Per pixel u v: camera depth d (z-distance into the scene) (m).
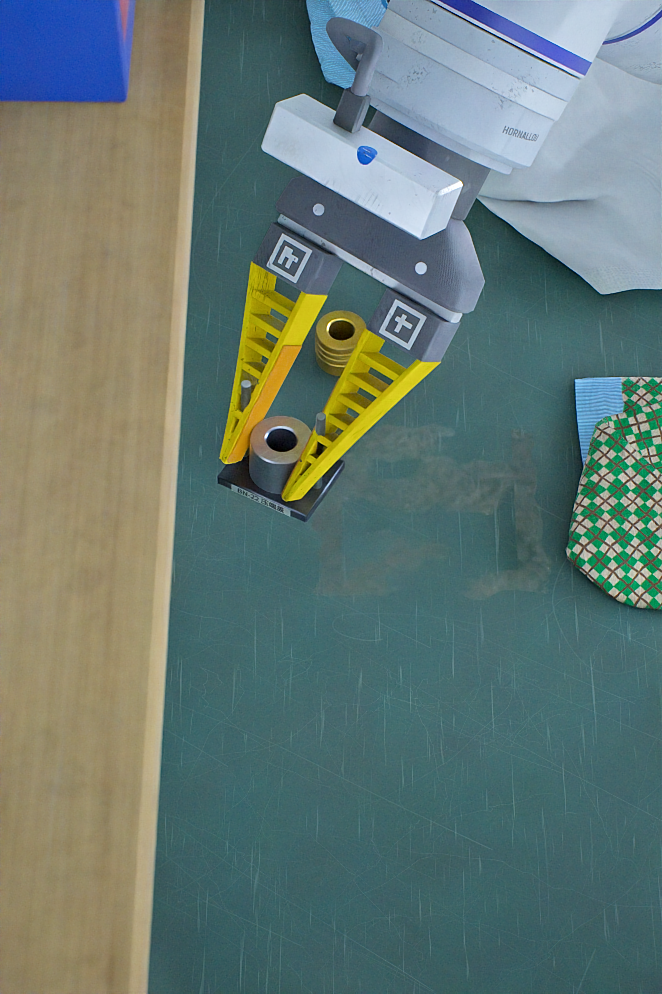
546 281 1.335
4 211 0.561
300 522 1.231
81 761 0.469
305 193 1.065
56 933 0.446
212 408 1.278
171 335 0.537
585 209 1.366
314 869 1.108
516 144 1.025
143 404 0.524
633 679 1.172
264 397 1.094
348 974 1.075
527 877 1.105
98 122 0.579
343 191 0.988
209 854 1.113
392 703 1.164
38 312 0.541
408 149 1.031
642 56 1.121
